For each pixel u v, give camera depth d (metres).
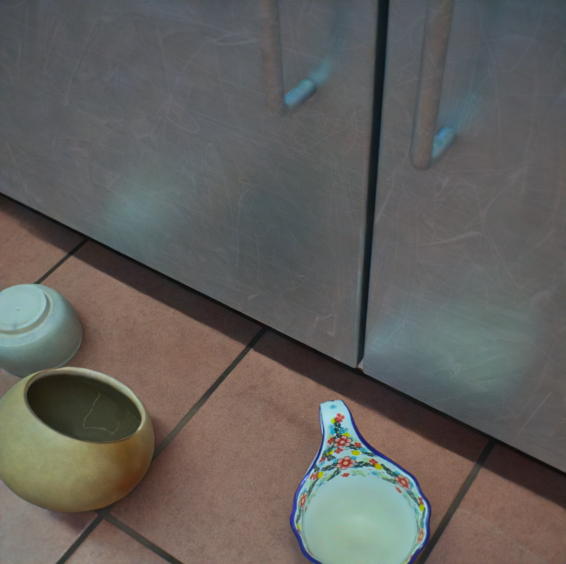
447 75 0.389
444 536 0.719
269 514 0.743
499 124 0.393
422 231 0.498
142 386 0.848
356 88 0.433
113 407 0.797
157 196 0.675
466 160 0.427
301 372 0.850
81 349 0.886
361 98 0.437
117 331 0.901
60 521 0.748
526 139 0.391
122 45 0.531
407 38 0.385
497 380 0.583
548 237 0.435
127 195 0.708
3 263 0.982
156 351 0.879
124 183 0.692
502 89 0.375
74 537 0.736
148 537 0.733
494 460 0.768
